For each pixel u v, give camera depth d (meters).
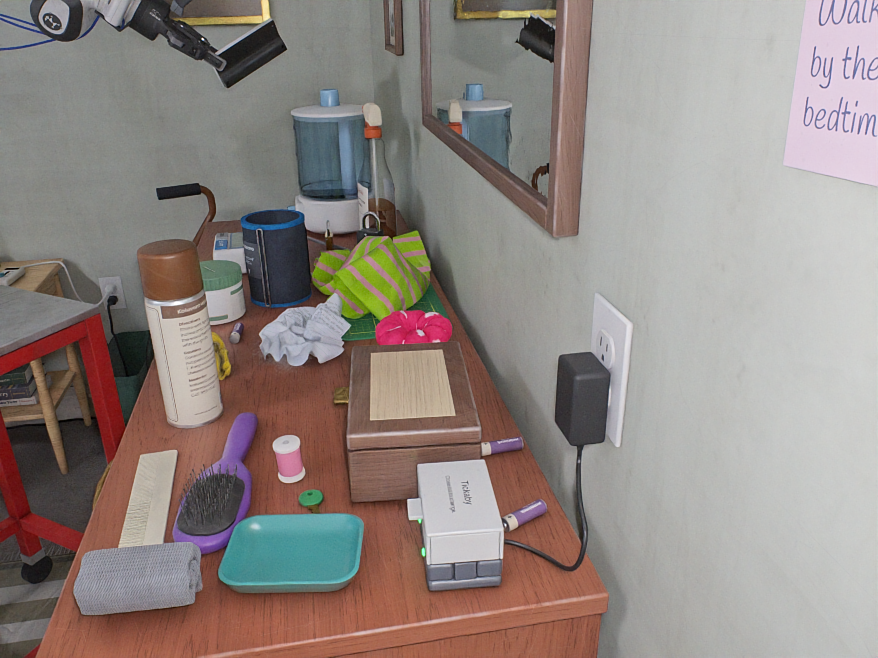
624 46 0.532
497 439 0.822
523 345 0.867
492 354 1.028
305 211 1.572
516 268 0.868
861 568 0.338
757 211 0.392
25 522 1.712
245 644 0.562
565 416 0.614
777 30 0.363
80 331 1.312
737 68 0.399
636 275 0.546
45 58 2.107
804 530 0.377
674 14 0.459
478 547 0.589
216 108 2.244
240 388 0.945
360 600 0.602
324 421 0.866
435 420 0.701
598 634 0.637
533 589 0.610
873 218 0.312
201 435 0.842
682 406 0.494
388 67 1.889
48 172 2.229
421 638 0.584
